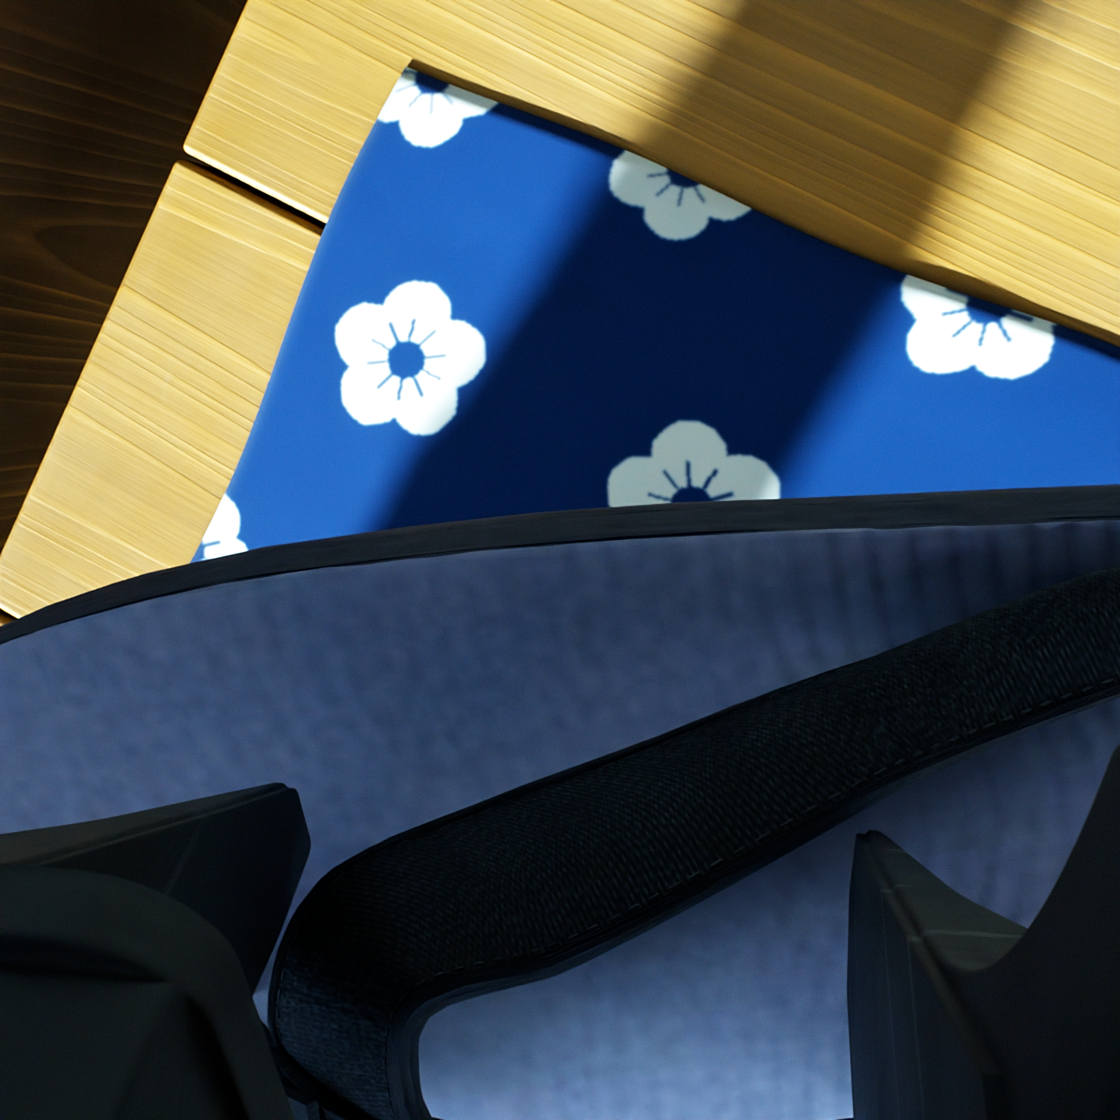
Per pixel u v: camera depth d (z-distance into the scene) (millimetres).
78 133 464
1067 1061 65
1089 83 359
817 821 158
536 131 394
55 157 461
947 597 174
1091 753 181
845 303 379
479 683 186
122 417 437
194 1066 54
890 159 373
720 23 380
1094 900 61
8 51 418
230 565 191
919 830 188
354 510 421
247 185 436
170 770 196
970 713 162
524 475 407
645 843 161
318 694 189
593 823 164
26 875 54
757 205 383
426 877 165
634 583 178
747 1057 206
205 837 150
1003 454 374
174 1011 52
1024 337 369
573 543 178
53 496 446
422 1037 211
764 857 158
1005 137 366
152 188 515
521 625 182
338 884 171
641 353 395
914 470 380
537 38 392
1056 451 371
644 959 201
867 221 376
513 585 180
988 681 162
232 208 420
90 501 443
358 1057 161
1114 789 58
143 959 52
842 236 379
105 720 194
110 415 438
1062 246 365
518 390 405
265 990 210
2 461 524
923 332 375
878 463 382
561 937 156
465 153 400
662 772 167
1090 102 360
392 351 412
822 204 379
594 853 161
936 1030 96
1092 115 360
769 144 380
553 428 403
